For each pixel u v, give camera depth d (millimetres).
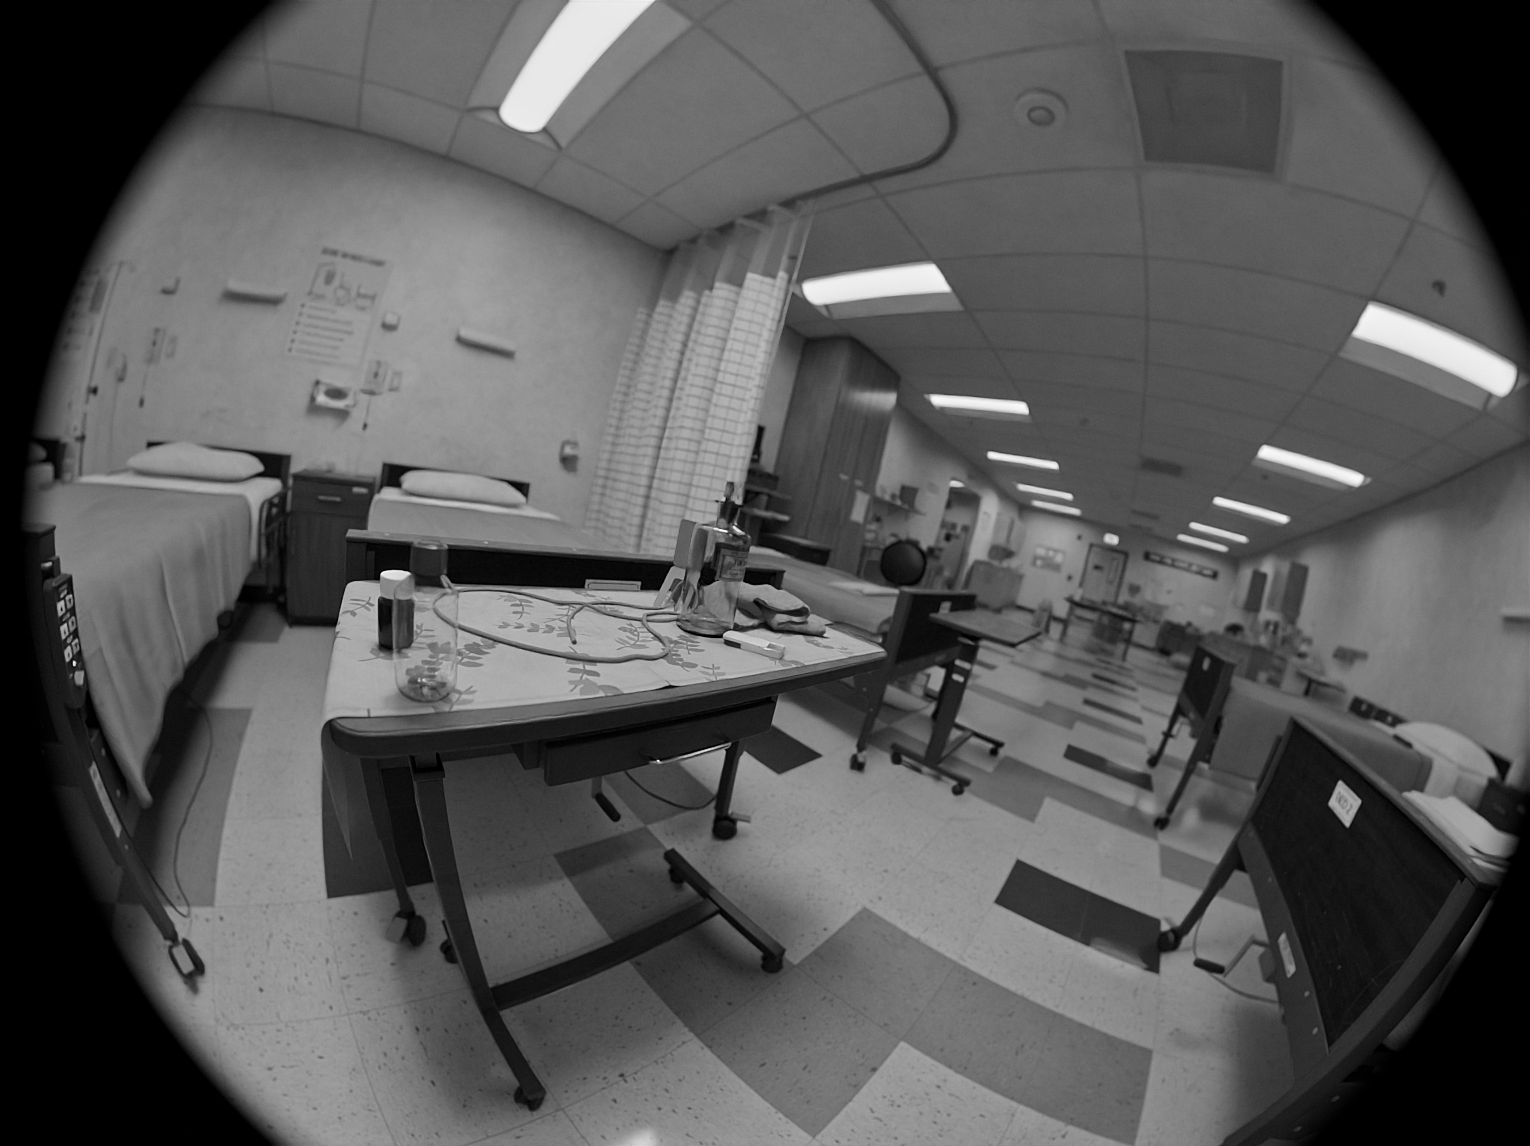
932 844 1383
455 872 391
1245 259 1102
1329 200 524
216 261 712
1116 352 2483
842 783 1705
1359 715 1898
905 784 1777
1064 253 1744
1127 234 1398
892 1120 434
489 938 645
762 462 4068
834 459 3917
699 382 2239
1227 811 1659
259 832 507
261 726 795
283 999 233
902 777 1833
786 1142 381
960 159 1368
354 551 445
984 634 1647
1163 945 807
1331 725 1049
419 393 1912
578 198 2048
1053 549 10576
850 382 3809
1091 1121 349
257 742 733
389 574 304
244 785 580
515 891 800
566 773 359
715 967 772
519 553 641
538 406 2486
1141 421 3396
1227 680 1426
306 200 978
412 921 540
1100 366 2777
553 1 661
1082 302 2106
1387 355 895
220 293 810
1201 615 8062
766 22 827
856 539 4500
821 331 3777
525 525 1614
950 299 2718
